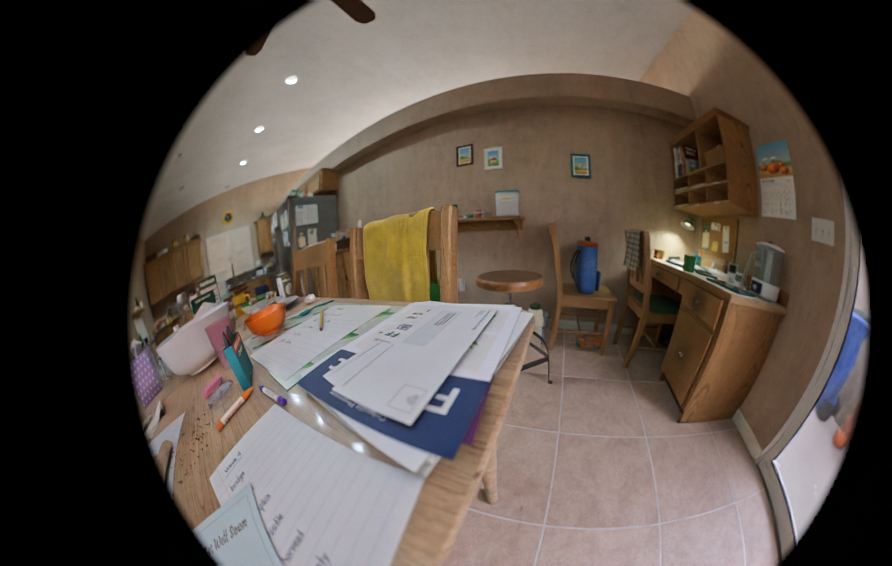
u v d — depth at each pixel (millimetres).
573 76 872
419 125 1428
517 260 1881
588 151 1300
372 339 265
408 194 1879
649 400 1034
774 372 421
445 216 427
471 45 925
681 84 542
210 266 1271
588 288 1441
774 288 393
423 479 109
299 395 164
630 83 742
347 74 798
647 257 1039
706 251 1127
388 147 1681
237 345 148
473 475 115
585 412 1036
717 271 942
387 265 517
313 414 145
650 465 658
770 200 332
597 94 910
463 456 129
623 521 463
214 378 132
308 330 320
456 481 110
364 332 310
